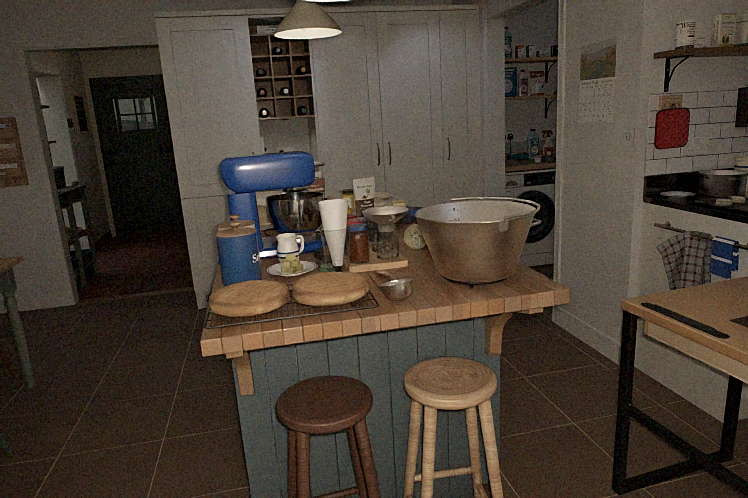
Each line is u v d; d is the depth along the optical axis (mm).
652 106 2489
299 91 4220
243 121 3834
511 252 1338
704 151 2598
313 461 1666
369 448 1387
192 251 3962
